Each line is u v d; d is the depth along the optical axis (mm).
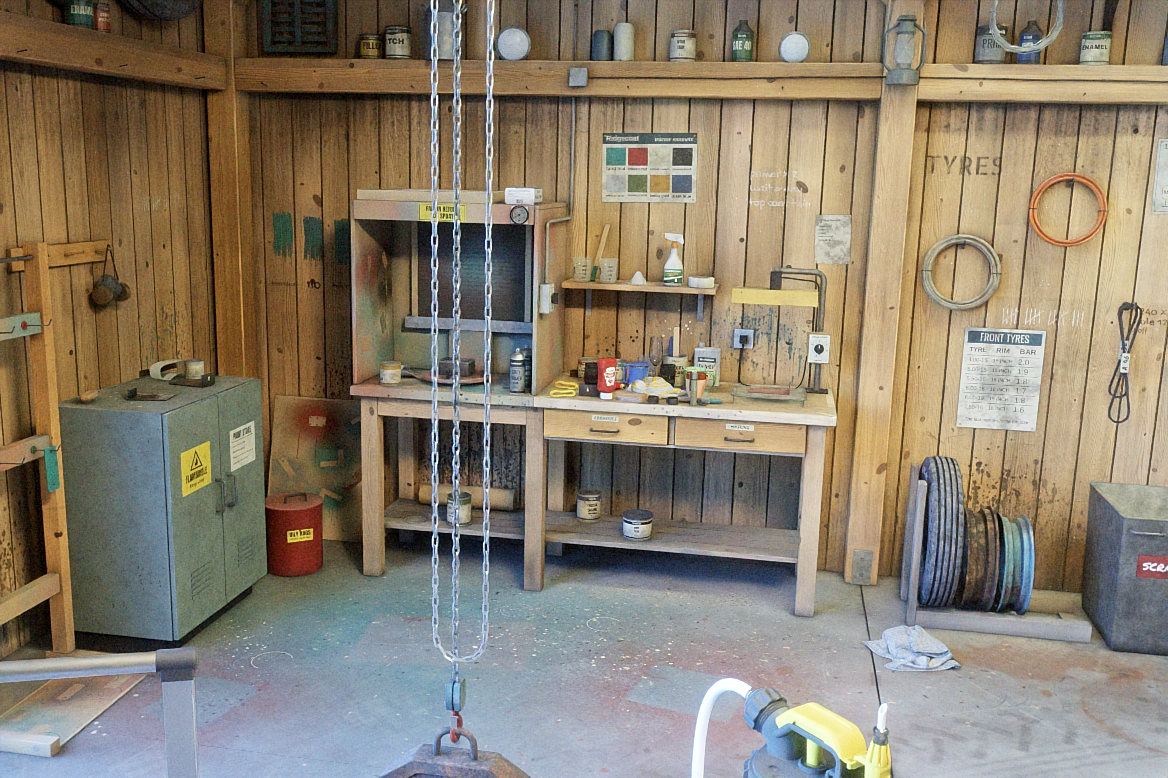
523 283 4900
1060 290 4657
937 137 4629
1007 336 4723
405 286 5045
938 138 4629
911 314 4786
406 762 2743
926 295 4758
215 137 5066
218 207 5128
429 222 4925
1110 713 3773
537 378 4575
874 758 2036
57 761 3301
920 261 4736
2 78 3787
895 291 4643
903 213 4577
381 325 4937
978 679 4005
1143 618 4226
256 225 5262
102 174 4367
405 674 3926
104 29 4158
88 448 3872
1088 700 3864
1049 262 4642
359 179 5124
